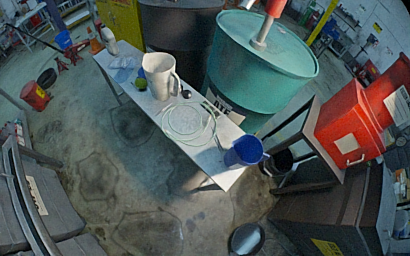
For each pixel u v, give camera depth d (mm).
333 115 454
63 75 1758
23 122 1251
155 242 1035
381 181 244
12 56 2365
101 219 1082
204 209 1158
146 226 1087
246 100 650
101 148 1340
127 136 1395
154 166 1294
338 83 2034
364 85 2373
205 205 1172
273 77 469
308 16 2662
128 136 1395
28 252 323
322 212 538
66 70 1801
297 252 927
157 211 1143
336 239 397
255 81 532
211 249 1015
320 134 526
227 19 567
